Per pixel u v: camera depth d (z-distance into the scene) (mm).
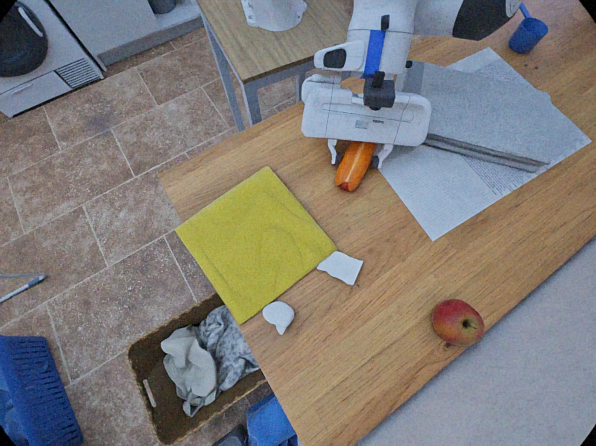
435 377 385
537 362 285
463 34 336
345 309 389
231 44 705
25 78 1430
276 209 428
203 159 473
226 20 738
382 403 348
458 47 581
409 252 419
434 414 314
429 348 372
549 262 416
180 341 1003
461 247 423
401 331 379
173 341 997
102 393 1088
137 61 1730
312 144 487
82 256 1283
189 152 1493
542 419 221
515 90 487
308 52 698
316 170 468
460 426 272
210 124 1561
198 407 1007
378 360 366
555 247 425
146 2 1510
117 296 1221
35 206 1370
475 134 447
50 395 1009
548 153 439
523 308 403
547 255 420
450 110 464
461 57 570
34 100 1538
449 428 280
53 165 1455
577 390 223
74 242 1306
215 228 416
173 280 1250
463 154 479
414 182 462
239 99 1628
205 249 407
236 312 378
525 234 432
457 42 586
